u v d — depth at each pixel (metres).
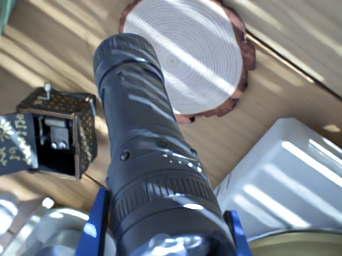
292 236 0.377
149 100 0.190
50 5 0.423
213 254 0.163
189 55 0.407
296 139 0.372
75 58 0.441
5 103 0.481
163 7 0.394
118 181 0.163
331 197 0.379
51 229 0.539
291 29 0.386
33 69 0.456
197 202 0.150
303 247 0.363
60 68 0.449
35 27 0.436
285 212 0.395
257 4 0.383
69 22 0.426
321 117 0.415
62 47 0.439
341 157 0.392
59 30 0.432
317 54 0.391
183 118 0.437
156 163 0.160
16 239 0.477
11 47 0.451
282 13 0.382
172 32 0.401
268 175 0.382
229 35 0.392
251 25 0.392
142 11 0.399
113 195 0.163
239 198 0.398
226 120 0.436
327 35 0.382
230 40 0.394
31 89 0.467
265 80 0.410
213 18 0.389
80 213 0.505
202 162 0.462
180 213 0.144
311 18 0.379
